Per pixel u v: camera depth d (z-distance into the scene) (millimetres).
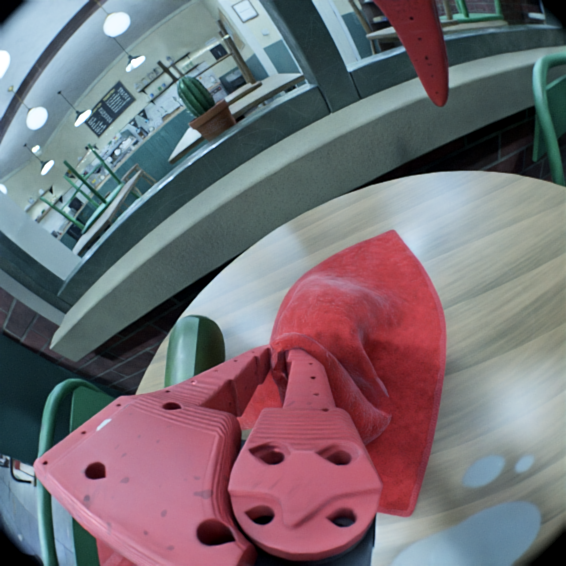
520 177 152
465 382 111
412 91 265
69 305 493
